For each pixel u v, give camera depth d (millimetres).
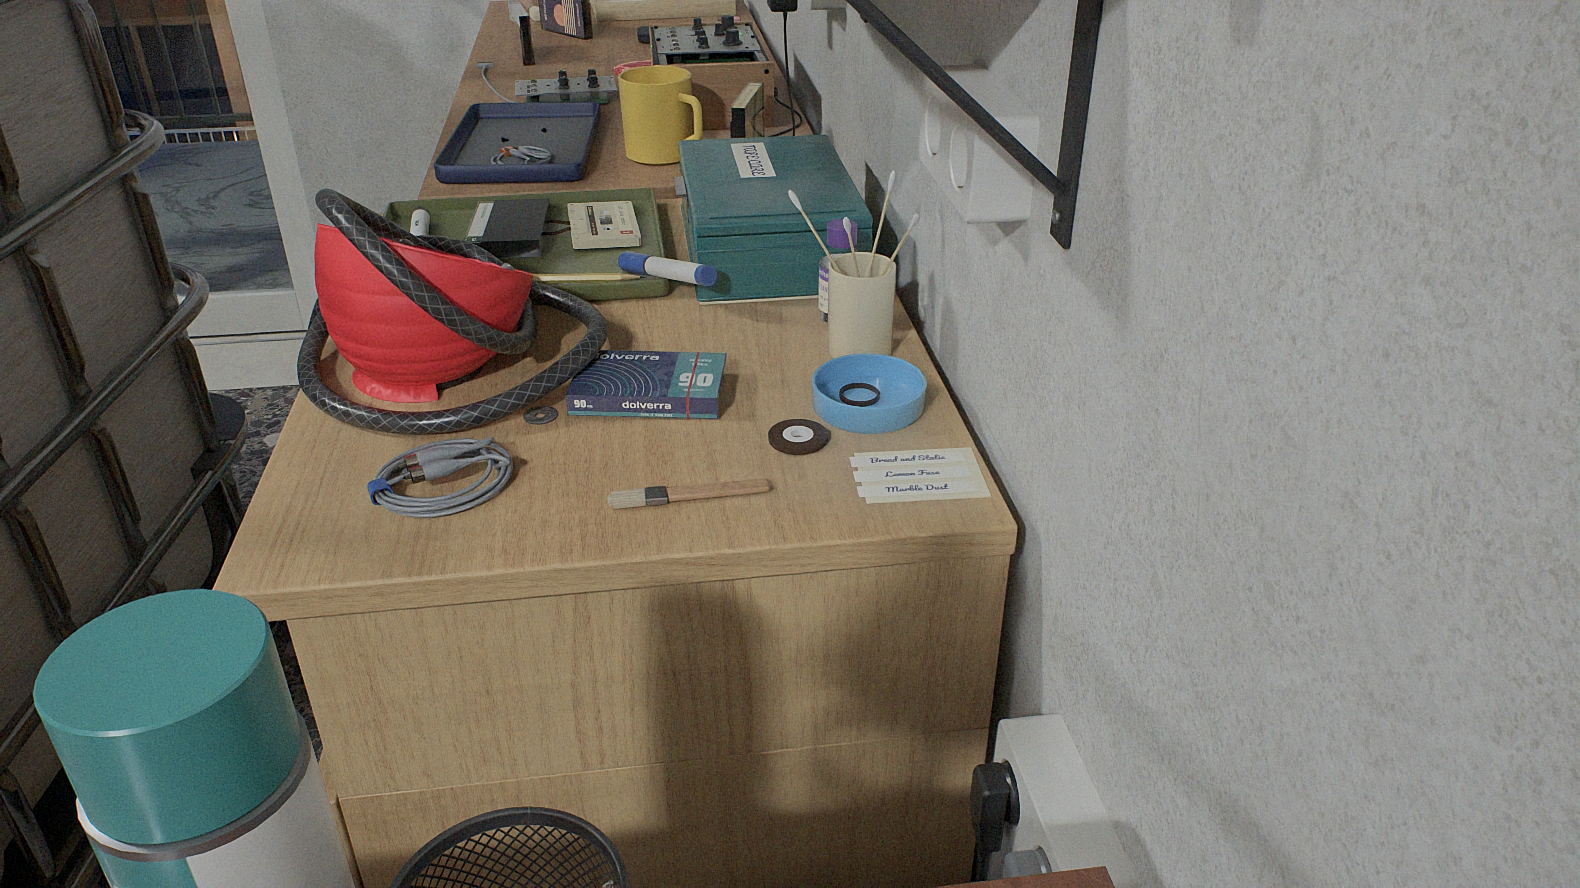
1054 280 685
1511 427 331
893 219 1096
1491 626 345
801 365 918
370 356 840
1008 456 798
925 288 994
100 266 1347
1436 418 362
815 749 825
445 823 810
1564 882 324
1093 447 644
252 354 2537
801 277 1010
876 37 1110
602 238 1103
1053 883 511
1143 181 556
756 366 916
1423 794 382
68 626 1261
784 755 824
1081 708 693
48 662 337
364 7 2228
